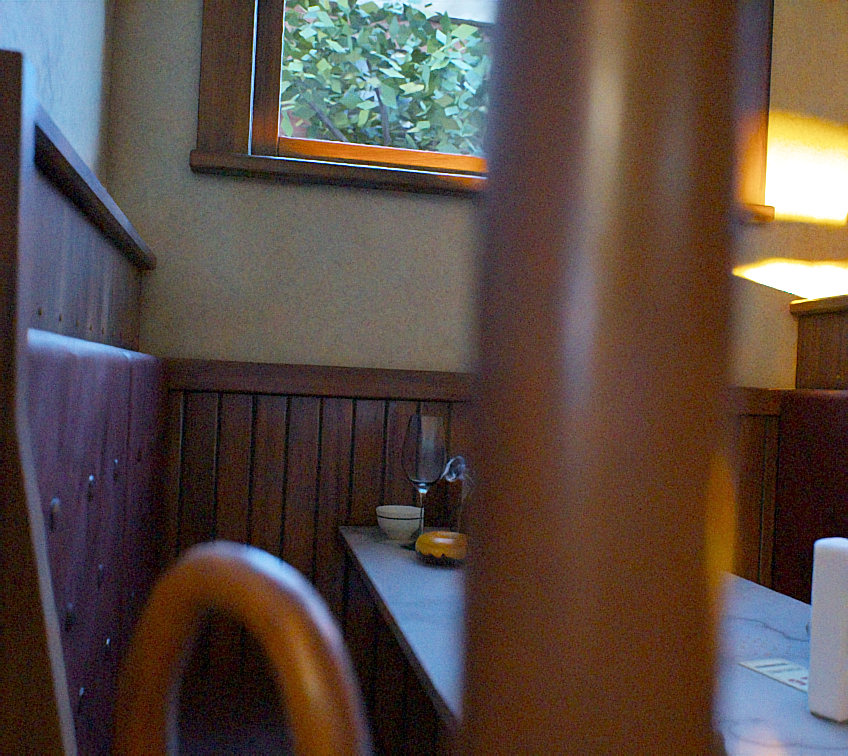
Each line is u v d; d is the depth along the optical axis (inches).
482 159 5.02
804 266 75.24
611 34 4.36
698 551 4.45
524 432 4.51
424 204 68.32
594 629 4.34
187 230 64.65
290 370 65.43
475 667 4.74
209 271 65.00
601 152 4.36
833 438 65.47
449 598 45.07
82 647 31.69
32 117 21.10
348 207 67.10
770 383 74.66
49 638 20.51
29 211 21.03
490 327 4.76
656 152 4.35
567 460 4.40
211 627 65.10
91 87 56.00
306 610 9.26
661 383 4.34
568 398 4.40
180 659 10.82
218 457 65.15
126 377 39.99
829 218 75.71
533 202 4.52
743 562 74.09
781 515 71.32
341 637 67.09
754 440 74.22
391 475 67.80
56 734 20.45
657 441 4.34
